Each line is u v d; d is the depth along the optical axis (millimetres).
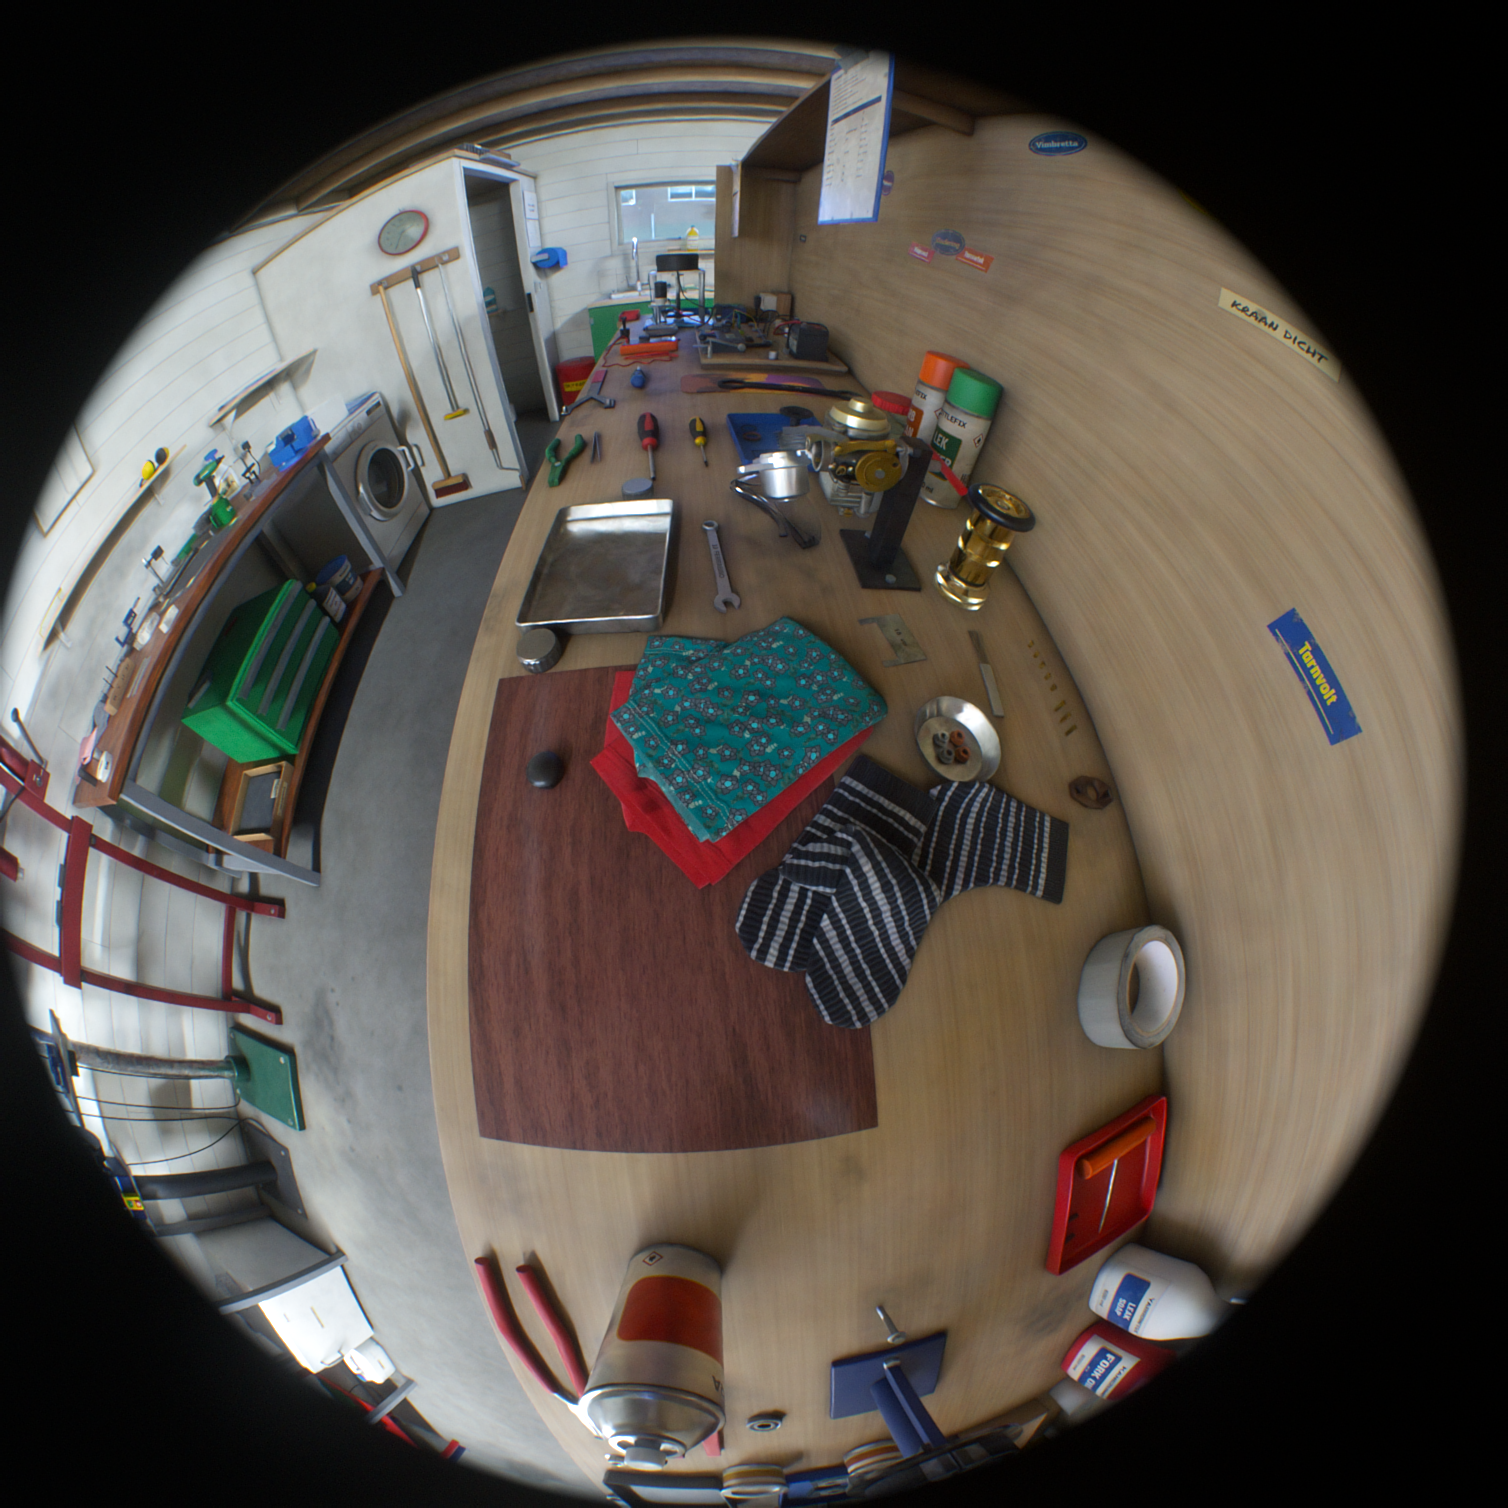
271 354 640
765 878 304
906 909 279
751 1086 249
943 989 276
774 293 994
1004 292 261
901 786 333
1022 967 279
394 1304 437
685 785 319
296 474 837
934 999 273
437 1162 798
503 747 346
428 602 1642
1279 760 151
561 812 325
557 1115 234
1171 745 269
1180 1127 171
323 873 1140
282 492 801
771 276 969
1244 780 188
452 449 1690
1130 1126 204
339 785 1276
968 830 321
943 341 429
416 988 1025
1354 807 76
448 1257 631
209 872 948
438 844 311
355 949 1049
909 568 442
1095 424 254
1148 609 272
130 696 396
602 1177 217
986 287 282
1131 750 320
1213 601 196
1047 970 277
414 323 969
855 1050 259
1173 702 261
